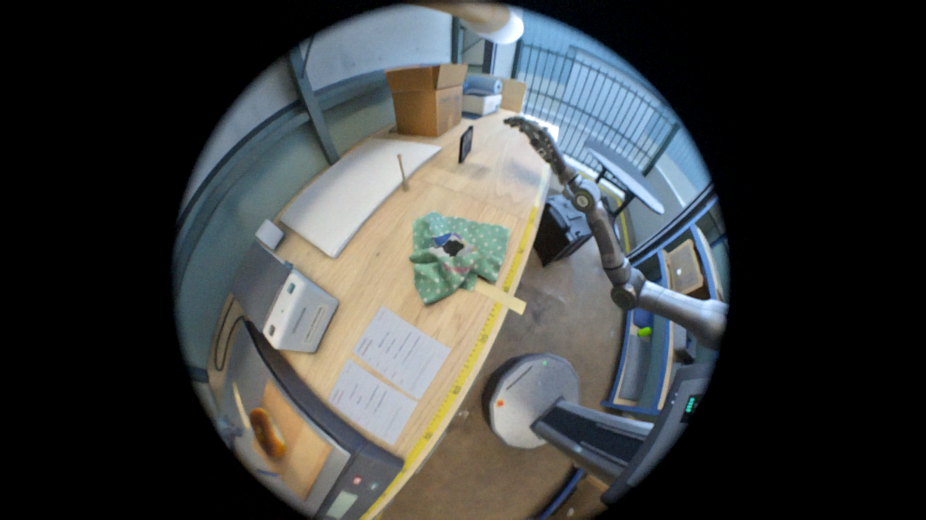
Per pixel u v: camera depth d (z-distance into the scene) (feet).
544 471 2.184
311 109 0.913
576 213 3.264
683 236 2.038
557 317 3.777
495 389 2.507
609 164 2.718
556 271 4.260
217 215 0.621
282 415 0.487
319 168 1.613
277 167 1.079
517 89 2.147
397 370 0.867
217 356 0.666
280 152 1.007
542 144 0.993
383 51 0.958
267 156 0.889
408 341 0.933
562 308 3.864
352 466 0.475
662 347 2.338
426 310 1.006
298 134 1.064
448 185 1.426
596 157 2.759
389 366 0.874
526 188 1.454
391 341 0.930
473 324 0.978
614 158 3.037
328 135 1.328
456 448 2.630
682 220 1.834
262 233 0.969
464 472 2.346
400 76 1.085
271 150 0.892
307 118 0.974
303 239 1.211
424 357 0.901
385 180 1.407
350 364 0.863
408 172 1.449
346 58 0.735
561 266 4.323
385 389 0.820
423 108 1.488
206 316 0.654
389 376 0.852
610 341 3.461
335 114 1.287
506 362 3.150
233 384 0.473
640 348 2.822
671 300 0.700
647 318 3.138
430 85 1.171
